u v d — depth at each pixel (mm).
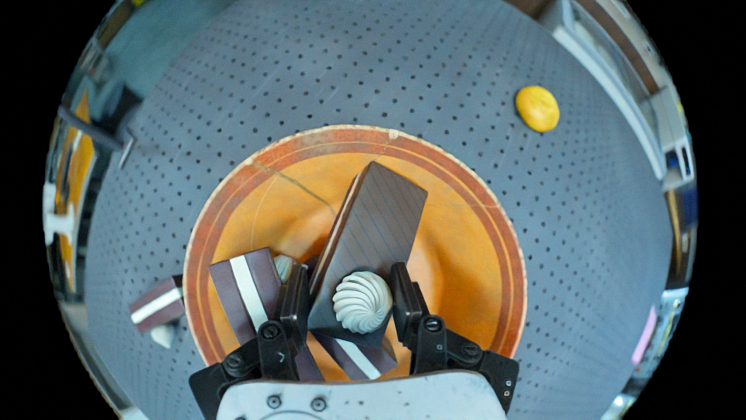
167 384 194
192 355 210
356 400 57
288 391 58
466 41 292
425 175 172
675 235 415
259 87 264
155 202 236
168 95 260
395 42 284
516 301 144
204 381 62
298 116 260
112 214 227
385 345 182
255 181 159
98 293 200
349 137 156
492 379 73
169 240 231
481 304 173
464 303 191
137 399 165
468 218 173
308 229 235
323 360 212
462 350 86
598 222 263
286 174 171
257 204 175
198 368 207
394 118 265
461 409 52
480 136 267
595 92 306
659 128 398
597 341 232
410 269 234
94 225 219
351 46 281
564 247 252
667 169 447
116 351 184
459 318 191
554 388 219
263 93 263
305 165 172
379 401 57
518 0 770
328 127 149
